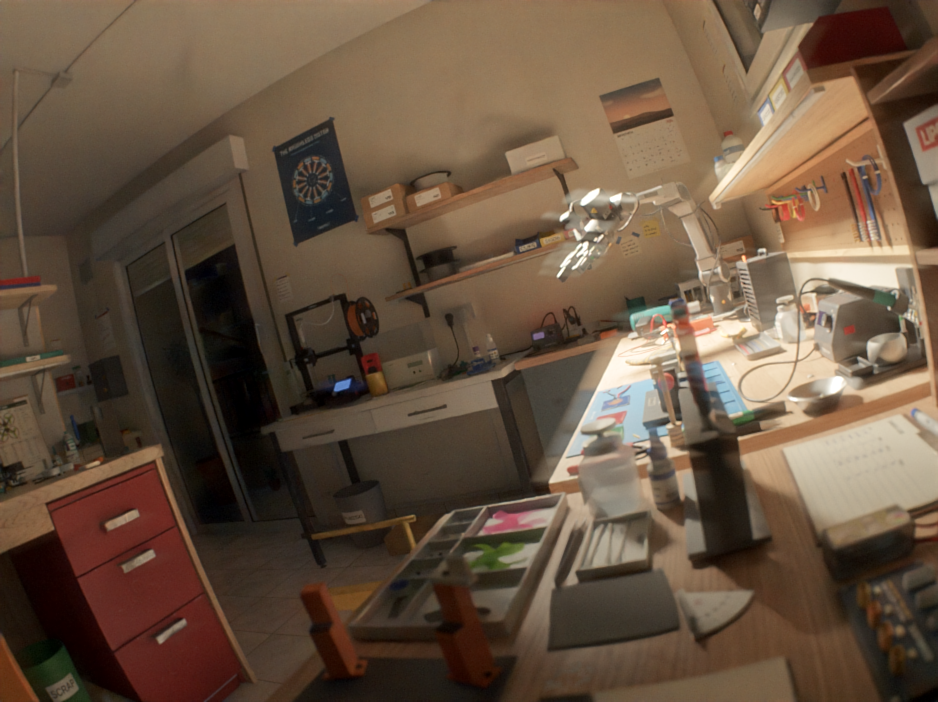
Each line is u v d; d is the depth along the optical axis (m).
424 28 2.598
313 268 2.970
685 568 0.362
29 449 1.483
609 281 2.498
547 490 2.618
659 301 2.438
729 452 0.347
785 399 0.654
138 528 1.351
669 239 2.387
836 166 0.932
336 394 2.423
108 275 3.582
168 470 3.612
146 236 3.394
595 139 2.427
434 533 0.556
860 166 0.783
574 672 0.285
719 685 0.207
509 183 2.393
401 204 2.510
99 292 3.645
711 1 1.439
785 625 0.252
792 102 0.588
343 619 1.925
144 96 2.441
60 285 3.648
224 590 2.445
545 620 0.356
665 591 0.341
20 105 1.883
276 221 3.013
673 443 0.637
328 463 3.108
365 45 2.710
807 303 1.251
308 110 2.864
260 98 2.957
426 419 2.228
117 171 3.154
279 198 2.989
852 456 0.407
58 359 1.568
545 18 2.406
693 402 0.454
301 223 2.960
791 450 0.479
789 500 0.397
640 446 0.663
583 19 2.351
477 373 2.177
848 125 0.779
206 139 3.121
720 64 1.689
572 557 0.443
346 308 2.583
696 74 2.206
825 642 0.221
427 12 2.580
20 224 1.643
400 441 2.938
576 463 0.701
